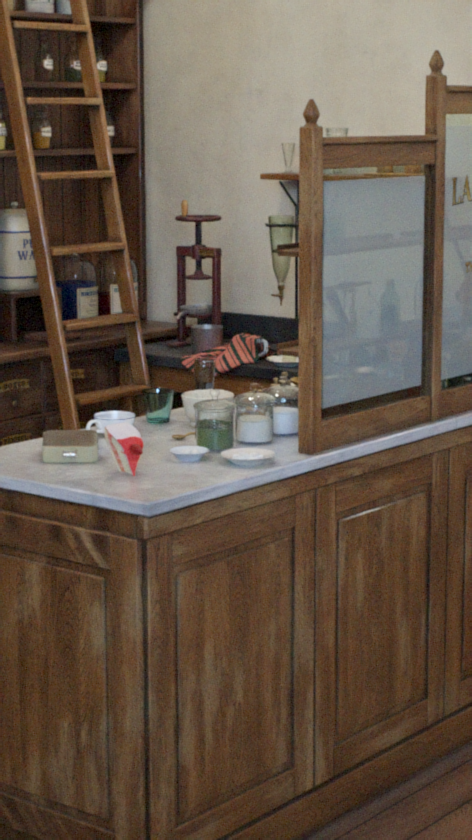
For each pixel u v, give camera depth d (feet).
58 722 11.691
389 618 13.498
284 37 19.162
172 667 11.333
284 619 12.332
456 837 12.822
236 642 11.893
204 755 11.743
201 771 11.736
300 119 19.187
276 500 12.038
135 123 20.539
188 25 20.019
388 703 13.633
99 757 11.481
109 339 19.329
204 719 11.696
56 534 11.418
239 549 11.837
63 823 11.802
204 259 20.391
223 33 19.706
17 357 18.189
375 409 13.009
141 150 20.574
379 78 18.437
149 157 20.709
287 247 12.523
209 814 11.856
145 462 12.126
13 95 17.808
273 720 12.365
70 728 11.623
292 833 12.681
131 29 20.359
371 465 12.957
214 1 19.721
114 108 20.720
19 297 19.056
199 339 18.713
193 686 11.555
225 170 19.985
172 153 20.466
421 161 13.135
